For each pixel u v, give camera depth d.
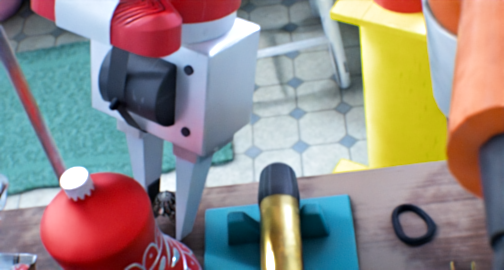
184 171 0.516
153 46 0.401
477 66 0.235
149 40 0.399
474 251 0.523
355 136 1.768
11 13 2.240
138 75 0.462
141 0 0.414
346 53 1.957
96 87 0.506
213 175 1.749
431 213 0.549
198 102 0.464
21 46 2.159
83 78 2.020
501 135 0.218
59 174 0.526
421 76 0.976
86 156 1.830
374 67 0.996
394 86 0.996
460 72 0.243
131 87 0.464
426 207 0.553
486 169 0.214
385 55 0.967
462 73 0.241
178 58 0.458
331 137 1.776
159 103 0.460
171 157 1.784
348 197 0.563
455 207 0.549
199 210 0.579
